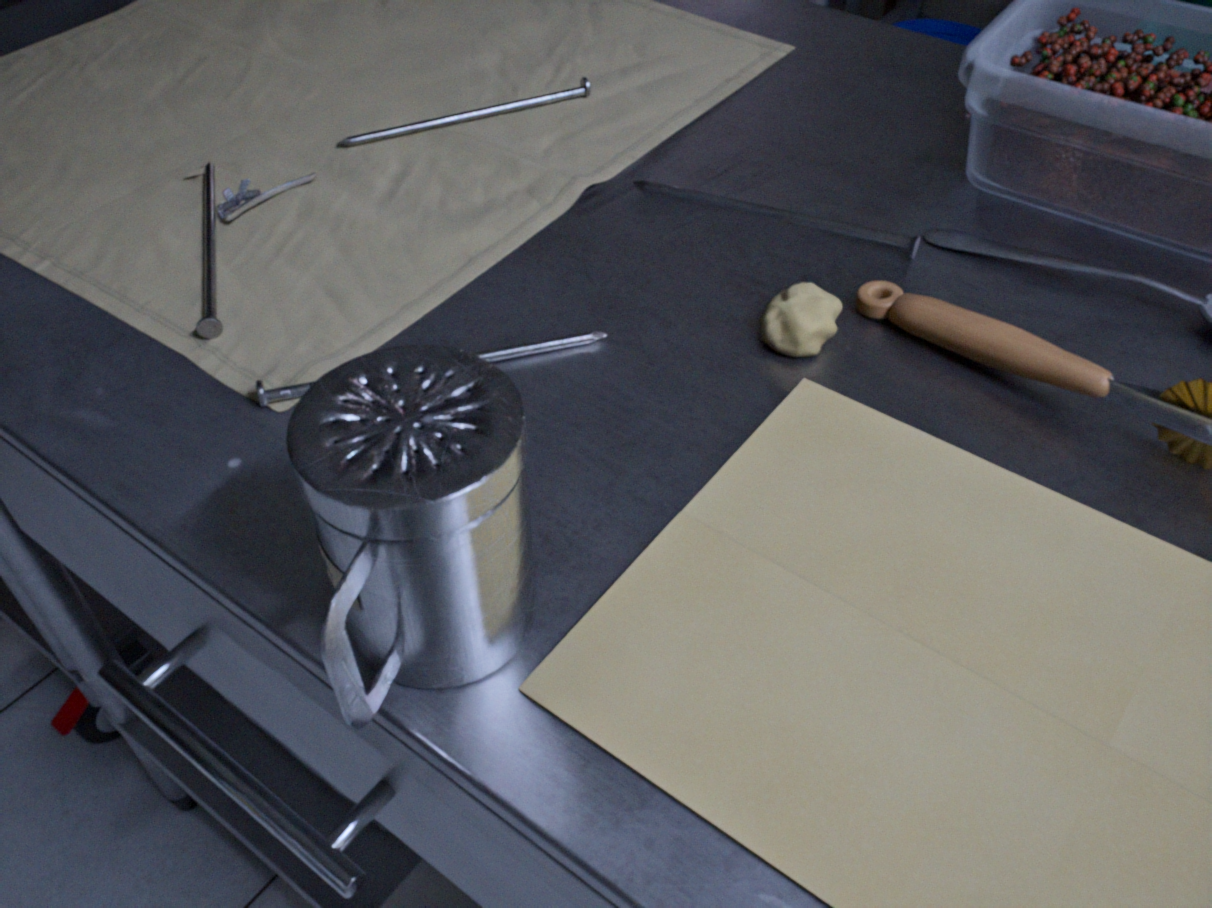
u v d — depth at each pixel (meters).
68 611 0.956
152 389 0.471
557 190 0.577
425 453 0.305
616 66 0.685
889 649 0.370
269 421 0.456
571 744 0.347
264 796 0.442
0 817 1.251
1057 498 0.419
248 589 0.393
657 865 0.320
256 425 0.455
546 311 0.508
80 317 0.507
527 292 0.520
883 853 0.320
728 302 0.512
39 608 0.943
